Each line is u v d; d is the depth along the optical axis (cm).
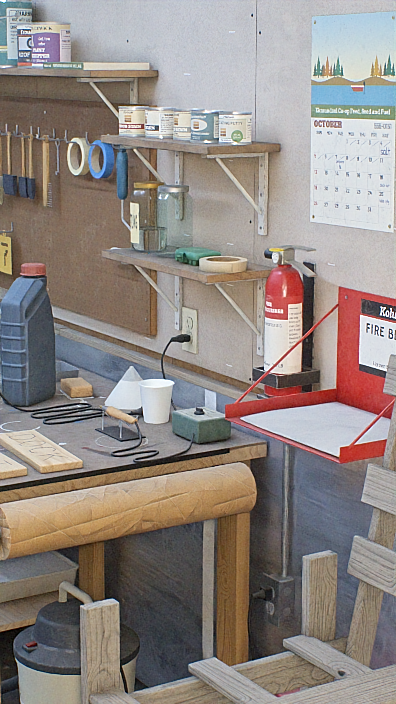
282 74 327.2
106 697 245.3
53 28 394.0
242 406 308.7
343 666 258.1
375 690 208.3
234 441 341.7
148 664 405.6
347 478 317.5
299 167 325.5
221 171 352.8
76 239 417.0
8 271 452.0
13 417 363.4
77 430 351.1
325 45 312.6
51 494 317.7
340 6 307.0
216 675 254.2
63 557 436.7
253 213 343.0
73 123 411.0
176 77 365.9
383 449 279.3
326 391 320.4
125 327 397.6
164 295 372.2
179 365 382.2
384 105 298.0
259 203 338.3
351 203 310.7
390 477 265.5
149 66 376.6
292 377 322.4
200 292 367.0
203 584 375.1
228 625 353.6
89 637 244.6
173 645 392.2
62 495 305.3
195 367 375.4
